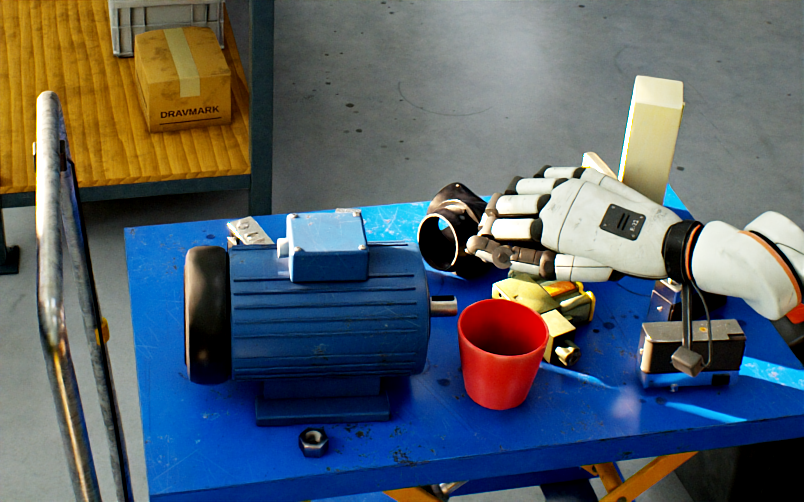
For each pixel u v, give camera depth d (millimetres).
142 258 1787
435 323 1687
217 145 3053
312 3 4221
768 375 1620
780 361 1643
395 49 3962
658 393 1586
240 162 2993
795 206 3293
